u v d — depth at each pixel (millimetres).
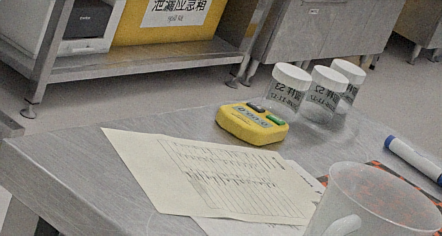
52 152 836
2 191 2413
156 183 852
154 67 3210
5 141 824
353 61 4741
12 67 2828
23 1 2836
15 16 2868
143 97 3296
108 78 3338
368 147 1142
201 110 1048
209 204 849
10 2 2869
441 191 1105
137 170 862
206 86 3620
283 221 874
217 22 3622
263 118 1045
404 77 4850
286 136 1073
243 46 3639
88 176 820
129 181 839
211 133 1001
